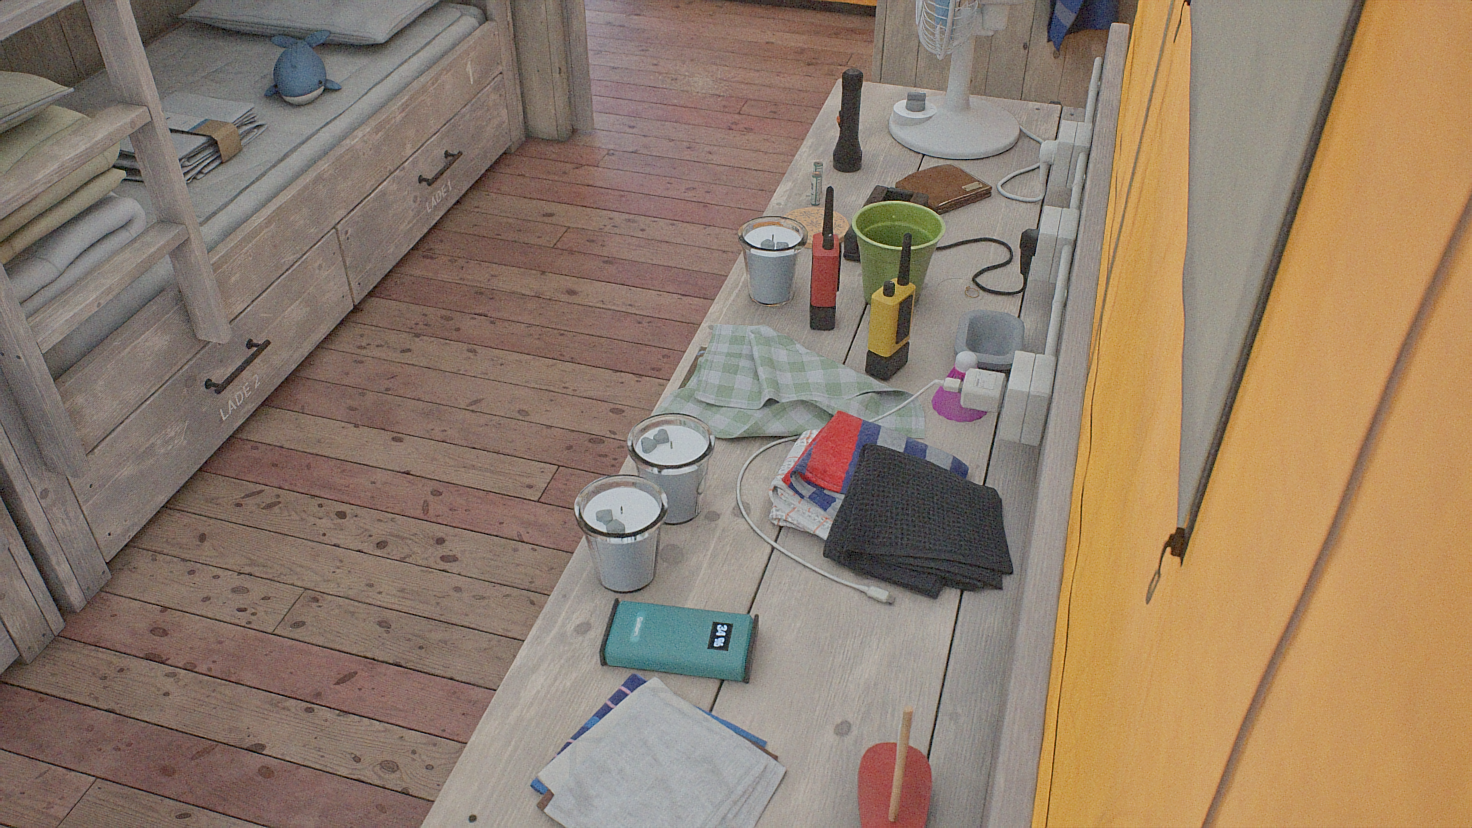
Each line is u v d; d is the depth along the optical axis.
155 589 2.382
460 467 2.659
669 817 0.999
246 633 2.295
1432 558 0.398
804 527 1.267
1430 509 0.409
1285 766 0.523
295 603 2.355
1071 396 1.214
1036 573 1.027
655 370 2.931
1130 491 1.373
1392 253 0.508
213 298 2.438
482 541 2.483
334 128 2.953
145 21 3.438
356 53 3.291
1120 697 1.079
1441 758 0.356
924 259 1.543
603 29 4.584
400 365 2.948
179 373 2.490
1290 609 0.567
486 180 3.670
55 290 2.248
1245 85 0.984
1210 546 0.796
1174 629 0.877
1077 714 1.523
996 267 1.677
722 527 1.285
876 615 1.191
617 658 1.128
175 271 2.413
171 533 2.502
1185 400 0.984
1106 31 3.177
